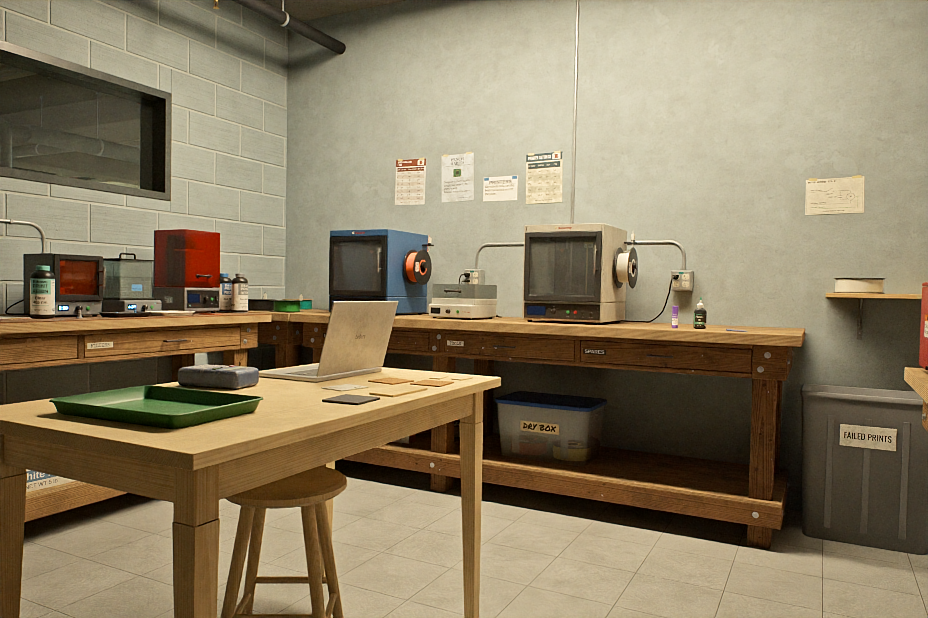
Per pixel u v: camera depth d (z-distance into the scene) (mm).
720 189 3464
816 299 3277
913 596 2399
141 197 3750
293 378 1999
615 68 3694
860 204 3185
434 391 1842
